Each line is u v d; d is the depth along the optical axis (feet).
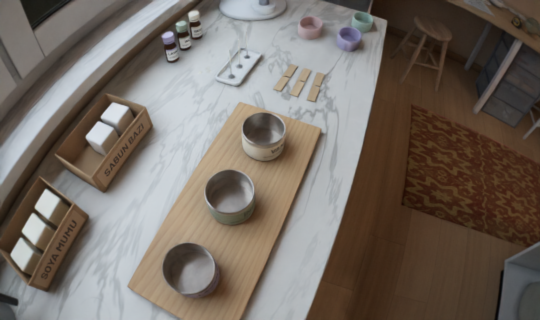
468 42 6.396
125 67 2.139
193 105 1.897
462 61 6.911
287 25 2.527
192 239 1.346
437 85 5.964
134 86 2.003
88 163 1.592
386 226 4.187
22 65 1.371
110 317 1.105
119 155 1.535
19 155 1.220
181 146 1.704
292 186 1.537
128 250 1.321
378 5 6.933
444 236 4.067
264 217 1.431
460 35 6.379
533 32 3.870
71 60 1.703
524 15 4.740
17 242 1.098
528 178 4.743
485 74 5.899
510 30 3.763
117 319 1.105
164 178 1.575
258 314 1.189
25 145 1.261
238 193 1.490
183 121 1.815
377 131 5.266
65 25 1.605
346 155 1.711
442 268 3.753
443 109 5.764
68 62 1.691
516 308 2.899
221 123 1.814
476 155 5.041
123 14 2.063
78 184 1.514
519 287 3.104
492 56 5.605
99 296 1.159
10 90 1.338
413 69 6.521
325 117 1.877
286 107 1.912
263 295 1.243
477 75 6.773
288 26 2.517
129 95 1.947
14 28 1.179
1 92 1.264
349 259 3.890
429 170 4.785
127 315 1.126
